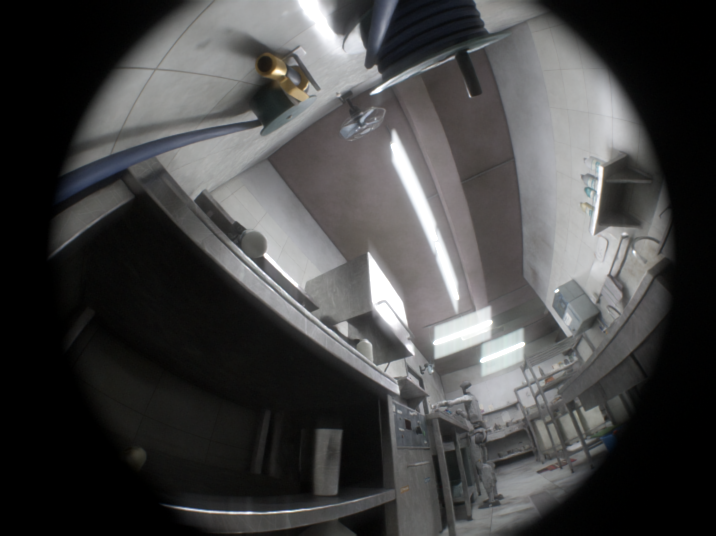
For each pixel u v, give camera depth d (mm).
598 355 777
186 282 310
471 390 5075
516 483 1409
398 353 1509
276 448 729
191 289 321
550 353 2025
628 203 791
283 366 506
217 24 118
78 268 252
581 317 1485
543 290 2606
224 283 311
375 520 394
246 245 469
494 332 3636
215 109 303
